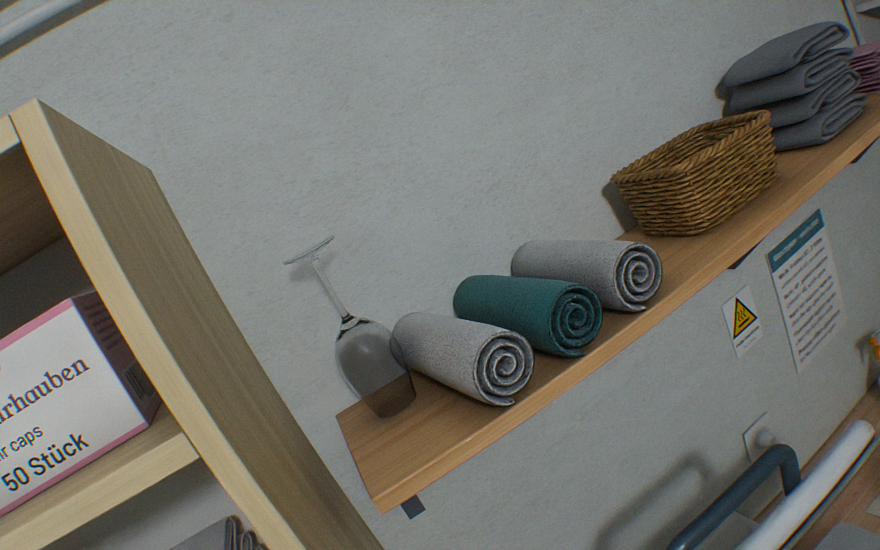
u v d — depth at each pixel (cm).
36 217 45.2
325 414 73.8
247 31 67.2
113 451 36.6
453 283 78.9
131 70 62.6
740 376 100.1
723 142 66.4
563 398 86.2
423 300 77.5
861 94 81.6
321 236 72.4
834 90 79.6
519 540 85.4
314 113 71.0
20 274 58.6
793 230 102.9
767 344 102.4
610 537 91.9
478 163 79.1
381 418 65.6
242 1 66.7
